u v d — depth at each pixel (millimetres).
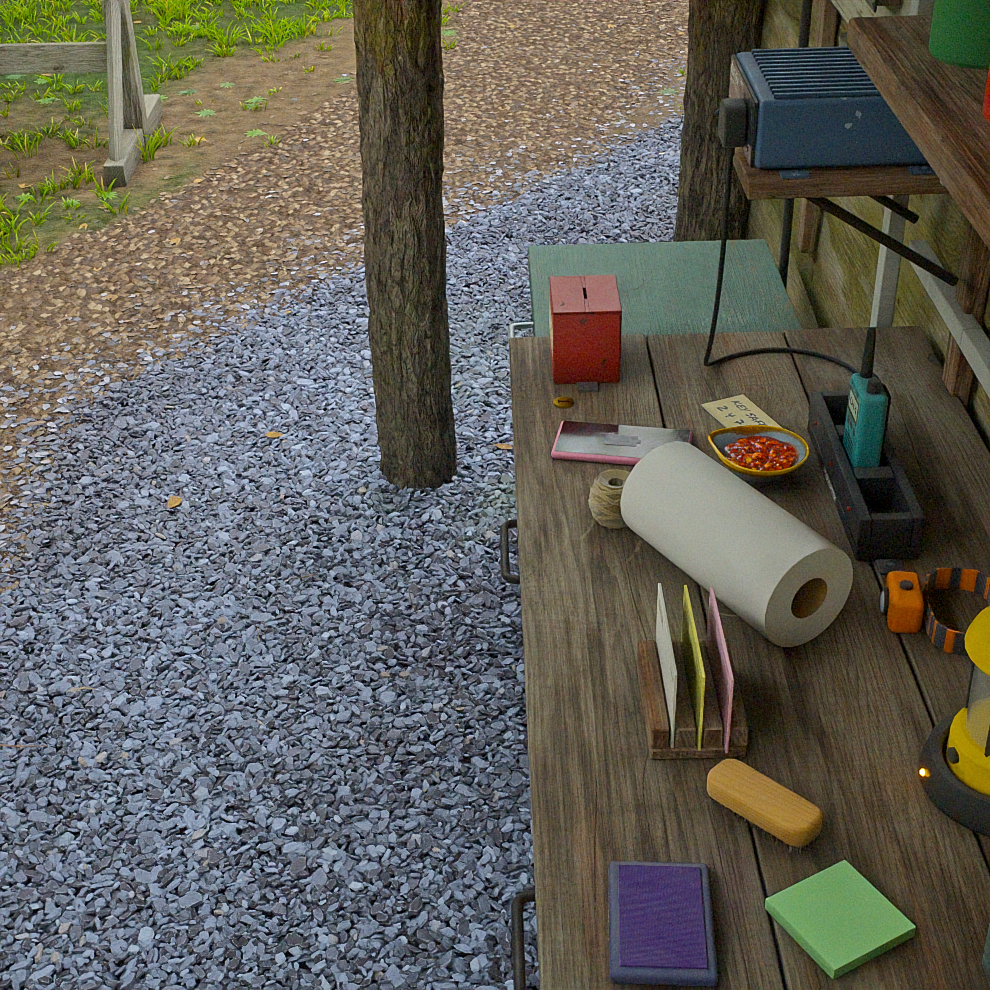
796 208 2782
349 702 2612
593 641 1411
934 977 1084
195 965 2140
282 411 3455
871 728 1303
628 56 5593
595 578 1494
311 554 2995
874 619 1429
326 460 3271
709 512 1416
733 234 3282
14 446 3347
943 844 1190
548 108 5131
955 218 1834
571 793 1245
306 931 2187
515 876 2281
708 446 1697
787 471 1595
